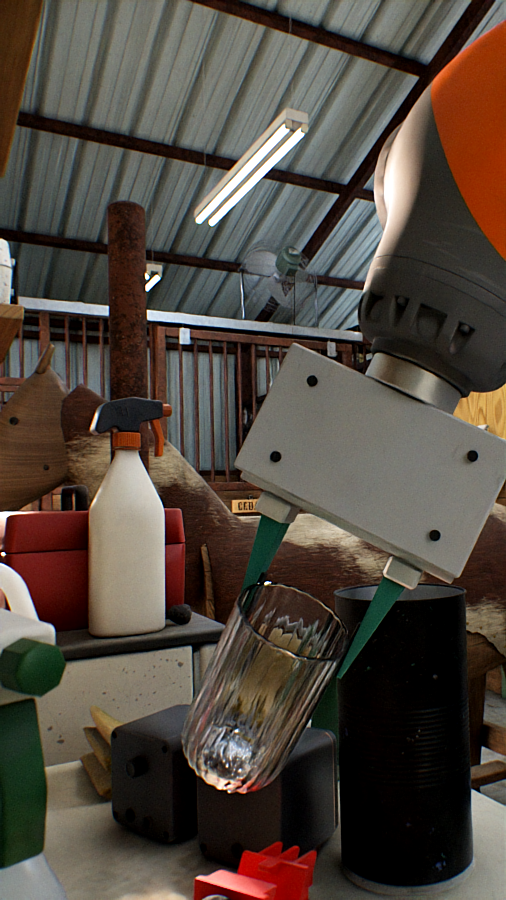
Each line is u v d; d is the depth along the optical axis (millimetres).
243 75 4798
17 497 1783
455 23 4736
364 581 2115
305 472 400
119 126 5001
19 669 218
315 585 2033
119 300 1467
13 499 1778
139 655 893
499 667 4257
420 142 388
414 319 376
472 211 365
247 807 533
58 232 5911
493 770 2518
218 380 7851
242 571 1949
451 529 386
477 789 2780
